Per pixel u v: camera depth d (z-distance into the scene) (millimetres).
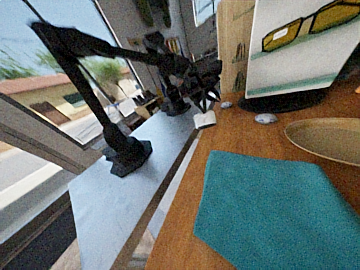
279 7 253
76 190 420
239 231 174
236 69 558
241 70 551
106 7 1629
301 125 279
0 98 1003
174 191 726
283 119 330
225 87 641
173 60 347
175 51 2920
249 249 159
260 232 167
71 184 465
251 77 349
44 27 214
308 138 256
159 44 485
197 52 3751
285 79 318
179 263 175
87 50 259
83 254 241
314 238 152
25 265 988
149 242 754
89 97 302
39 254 1008
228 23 472
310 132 266
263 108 387
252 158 257
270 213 178
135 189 318
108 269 206
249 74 346
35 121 1129
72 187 445
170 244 194
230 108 492
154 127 640
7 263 1070
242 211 189
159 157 395
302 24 254
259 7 263
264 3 258
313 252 146
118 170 409
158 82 2564
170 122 615
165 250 191
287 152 248
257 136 310
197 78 300
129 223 250
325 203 169
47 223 1244
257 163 244
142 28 2143
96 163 535
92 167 517
